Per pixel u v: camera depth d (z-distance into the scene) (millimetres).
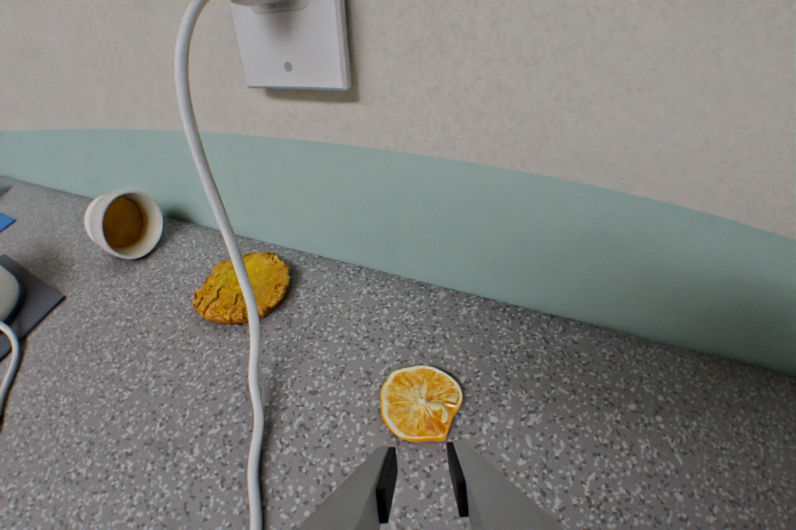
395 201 250
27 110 363
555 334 240
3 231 378
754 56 117
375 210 262
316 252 319
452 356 231
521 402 205
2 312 239
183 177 322
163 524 154
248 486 168
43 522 144
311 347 238
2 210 428
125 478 170
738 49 118
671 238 189
